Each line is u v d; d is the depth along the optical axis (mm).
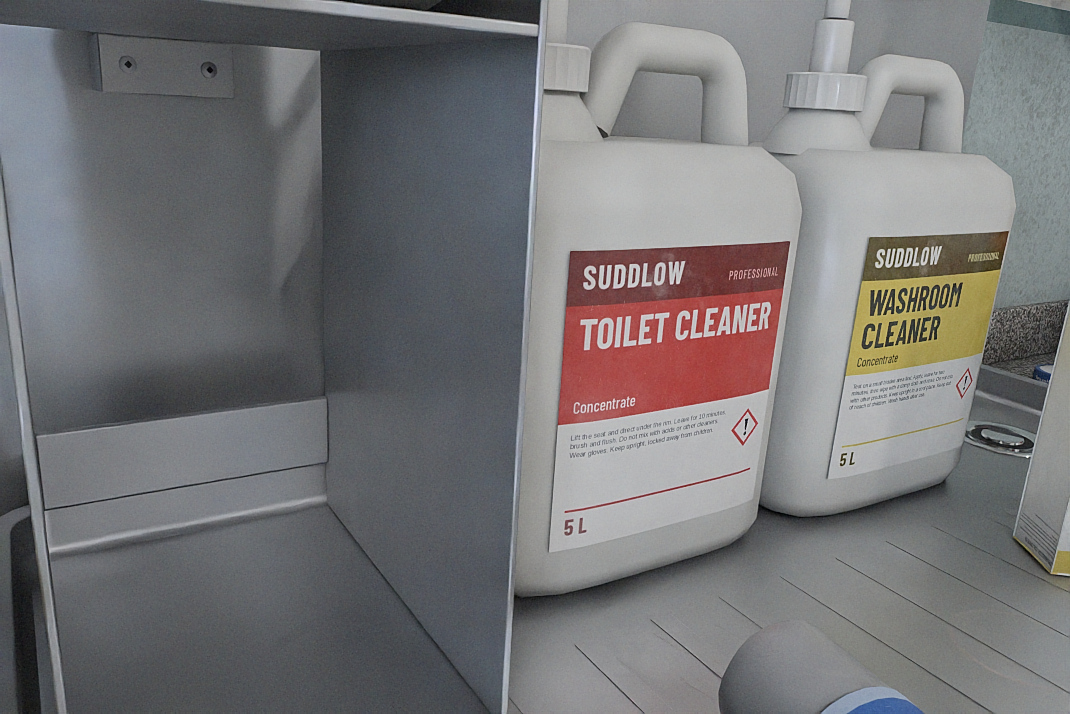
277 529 478
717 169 402
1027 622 431
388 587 428
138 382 476
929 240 493
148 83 400
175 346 481
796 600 438
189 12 245
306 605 409
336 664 368
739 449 457
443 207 331
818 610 431
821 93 487
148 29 339
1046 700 373
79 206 436
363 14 232
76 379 458
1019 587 464
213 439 457
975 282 530
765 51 647
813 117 493
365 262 411
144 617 393
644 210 379
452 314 334
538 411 387
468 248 316
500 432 310
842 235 468
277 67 467
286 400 478
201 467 458
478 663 348
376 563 443
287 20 253
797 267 485
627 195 373
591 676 370
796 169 482
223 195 471
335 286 453
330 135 435
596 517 415
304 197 495
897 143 756
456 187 320
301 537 471
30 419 217
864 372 497
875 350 496
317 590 422
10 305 207
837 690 287
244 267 488
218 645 376
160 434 442
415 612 403
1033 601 451
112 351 464
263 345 507
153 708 336
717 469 452
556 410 389
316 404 483
